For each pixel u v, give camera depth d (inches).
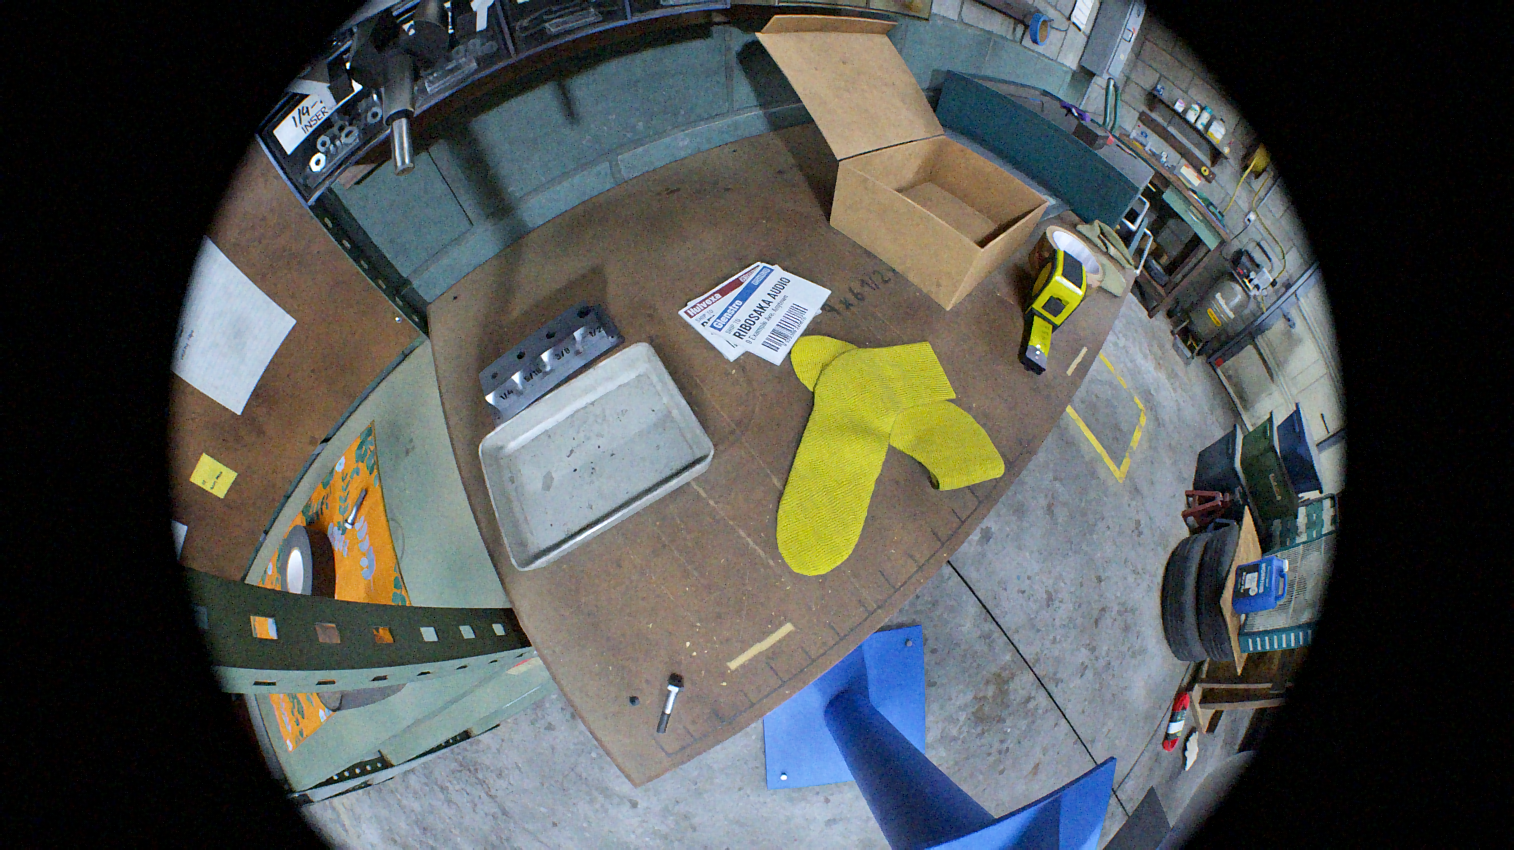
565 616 9.18
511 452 10.86
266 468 9.09
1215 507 33.64
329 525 11.11
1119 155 16.69
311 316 8.41
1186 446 46.47
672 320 12.85
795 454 10.96
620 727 8.02
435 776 27.30
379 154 6.52
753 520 10.27
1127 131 42.76
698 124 16.71
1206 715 22.05
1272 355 32.00
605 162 15.56
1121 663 33.25
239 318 4.54
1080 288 10.41
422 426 13.22
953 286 12.02
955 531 10.02
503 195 13.18
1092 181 15.39
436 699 8.87
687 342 12.47
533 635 8.91
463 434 11.31
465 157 10.20
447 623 6.70
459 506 11.88
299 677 2.02
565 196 15.68
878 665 36.80
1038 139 16.69
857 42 10.50
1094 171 14.70
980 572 40.75
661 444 10.94
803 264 13.89
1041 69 22.73
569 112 11.80
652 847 27.34
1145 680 31.06
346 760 6.20
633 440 10.99
